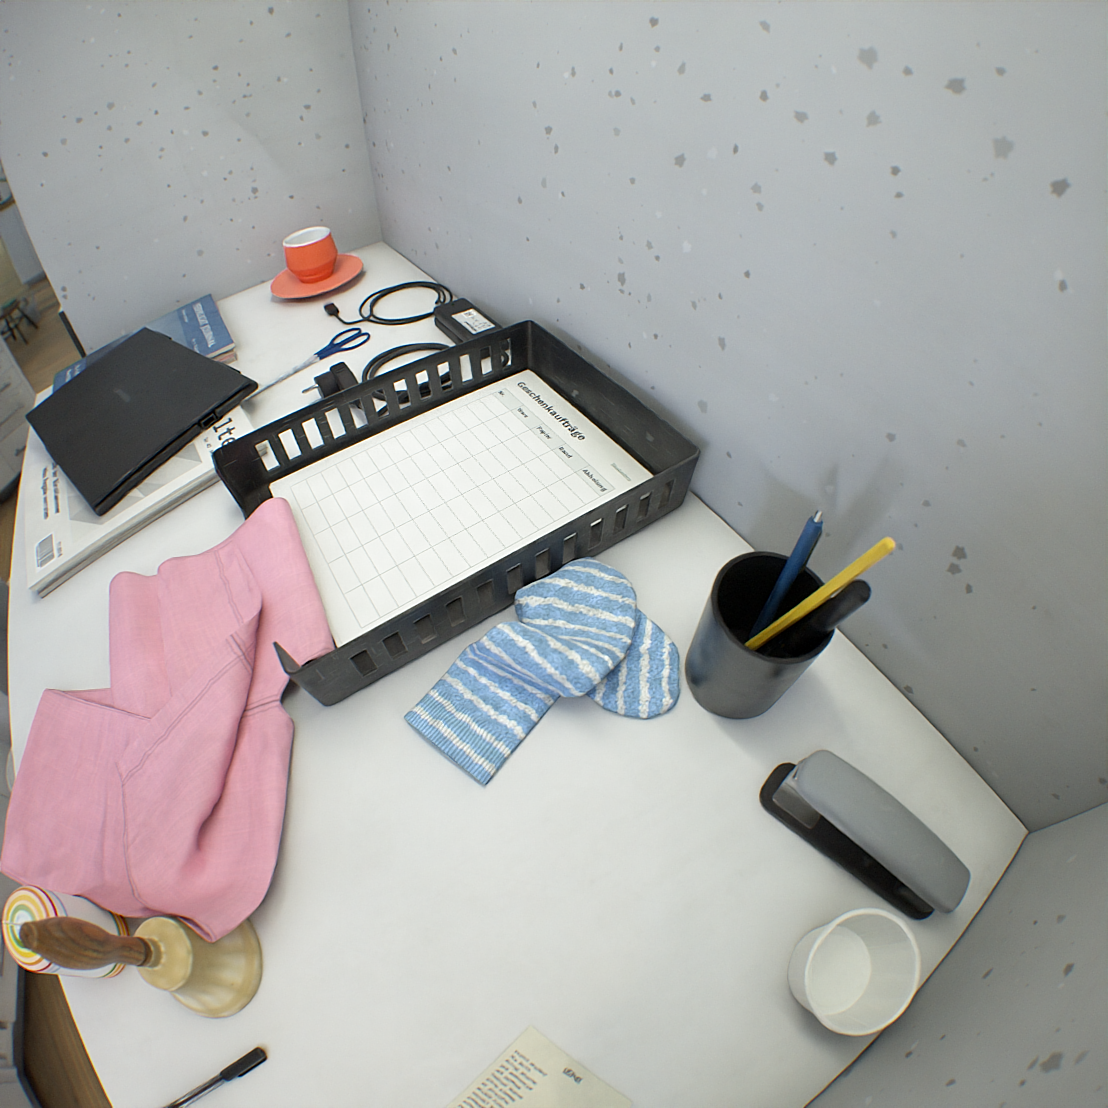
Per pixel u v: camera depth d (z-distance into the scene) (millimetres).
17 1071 569
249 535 434
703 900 292
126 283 639
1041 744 274
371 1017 245
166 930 219
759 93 244
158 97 486
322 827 314
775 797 321
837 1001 246
